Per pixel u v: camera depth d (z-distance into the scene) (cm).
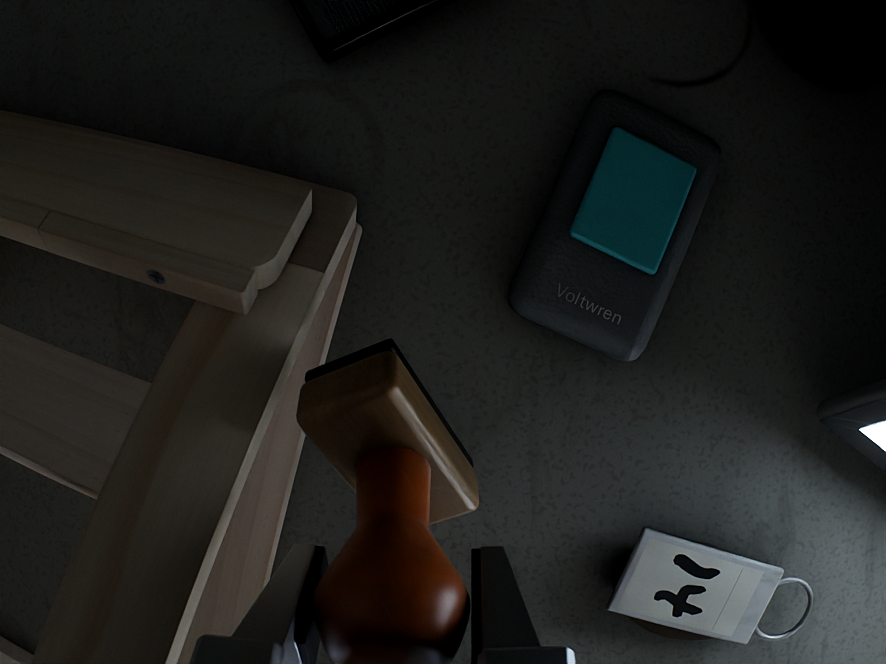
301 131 22.4
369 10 20.4
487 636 11.8
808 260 21.9
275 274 17.8
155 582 13.5
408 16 20.9
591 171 20.5
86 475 14.5
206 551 14.1
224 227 17.5
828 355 22.0
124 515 14.2
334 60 22.0
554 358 22.5
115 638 12.6
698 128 21.8
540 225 21.1
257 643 11.1
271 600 12.8
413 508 14.5
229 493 14.9
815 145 21.6
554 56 21.9
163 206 17.6
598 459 22.6
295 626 12.5
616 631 23.0
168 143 22.6
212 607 22.6
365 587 12.0
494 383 22.6
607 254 20.6
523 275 21.0
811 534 22.5
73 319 23.2
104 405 15.6
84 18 22.5
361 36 20.6
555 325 21.1
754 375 22.2
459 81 22.1
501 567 13.9
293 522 23.3
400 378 15.0
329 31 20.6
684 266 22.1
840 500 22.3
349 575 12.3
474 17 21.9
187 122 22.6
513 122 22.1
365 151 22.4
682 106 21.8
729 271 22.1
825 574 22.5
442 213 22.4
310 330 21.8
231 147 22.5
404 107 22.2
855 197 21.6
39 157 18.0
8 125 18.7
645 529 21.3
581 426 22.6
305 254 18.9
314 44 20.6
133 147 18.7
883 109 21.3
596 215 20.2
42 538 23.9
